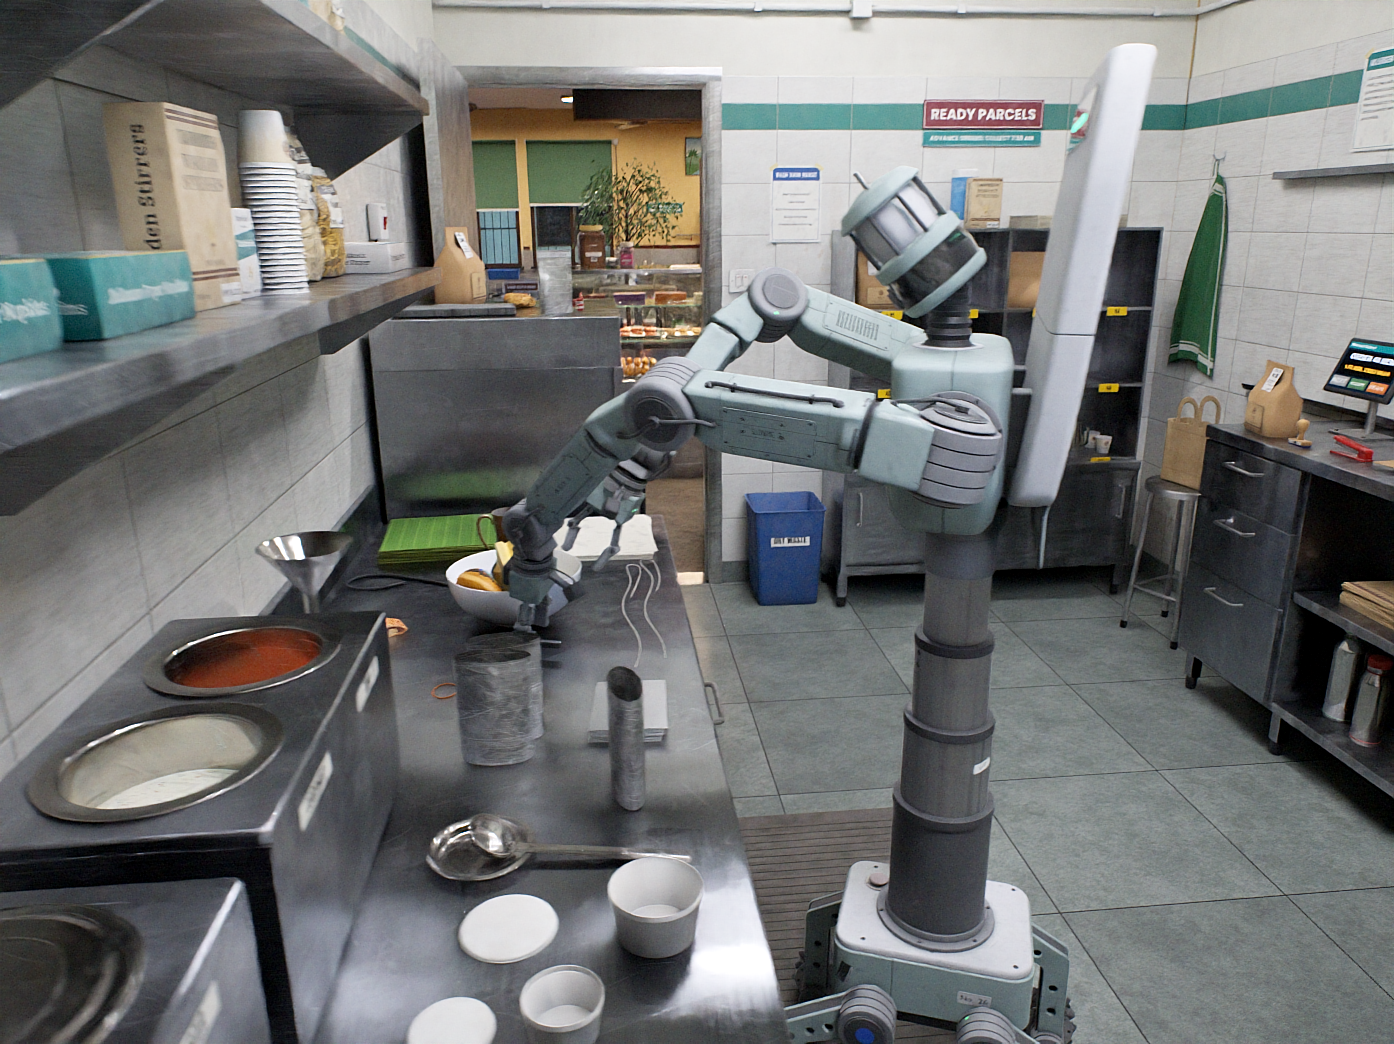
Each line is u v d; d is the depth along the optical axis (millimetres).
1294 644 2850
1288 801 2717
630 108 6076
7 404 500
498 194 13011
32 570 955
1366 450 2624
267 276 1196
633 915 941
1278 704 2881
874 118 3921
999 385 1241
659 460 1496
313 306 1051
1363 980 2078
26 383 524
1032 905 2314
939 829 1555
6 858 746
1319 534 2758
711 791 1241
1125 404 4089
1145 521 3748
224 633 1130
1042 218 3774
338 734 971
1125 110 1108
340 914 954
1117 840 2553
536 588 1526
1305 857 2479
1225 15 3773
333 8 1593
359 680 1061
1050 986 1820
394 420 2334
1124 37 3936
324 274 1551
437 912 1026
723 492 4291
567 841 1143
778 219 3988
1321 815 2652
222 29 1039
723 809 1202
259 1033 729
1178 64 3987
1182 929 2231
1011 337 4211
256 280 1157
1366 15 3094
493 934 985
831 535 4174
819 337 1636
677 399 1233
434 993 918
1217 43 3827
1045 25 3893
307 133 1850
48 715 973
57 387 547
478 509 2415
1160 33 3946
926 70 3895
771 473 4289
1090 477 4034
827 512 4233
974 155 4000
